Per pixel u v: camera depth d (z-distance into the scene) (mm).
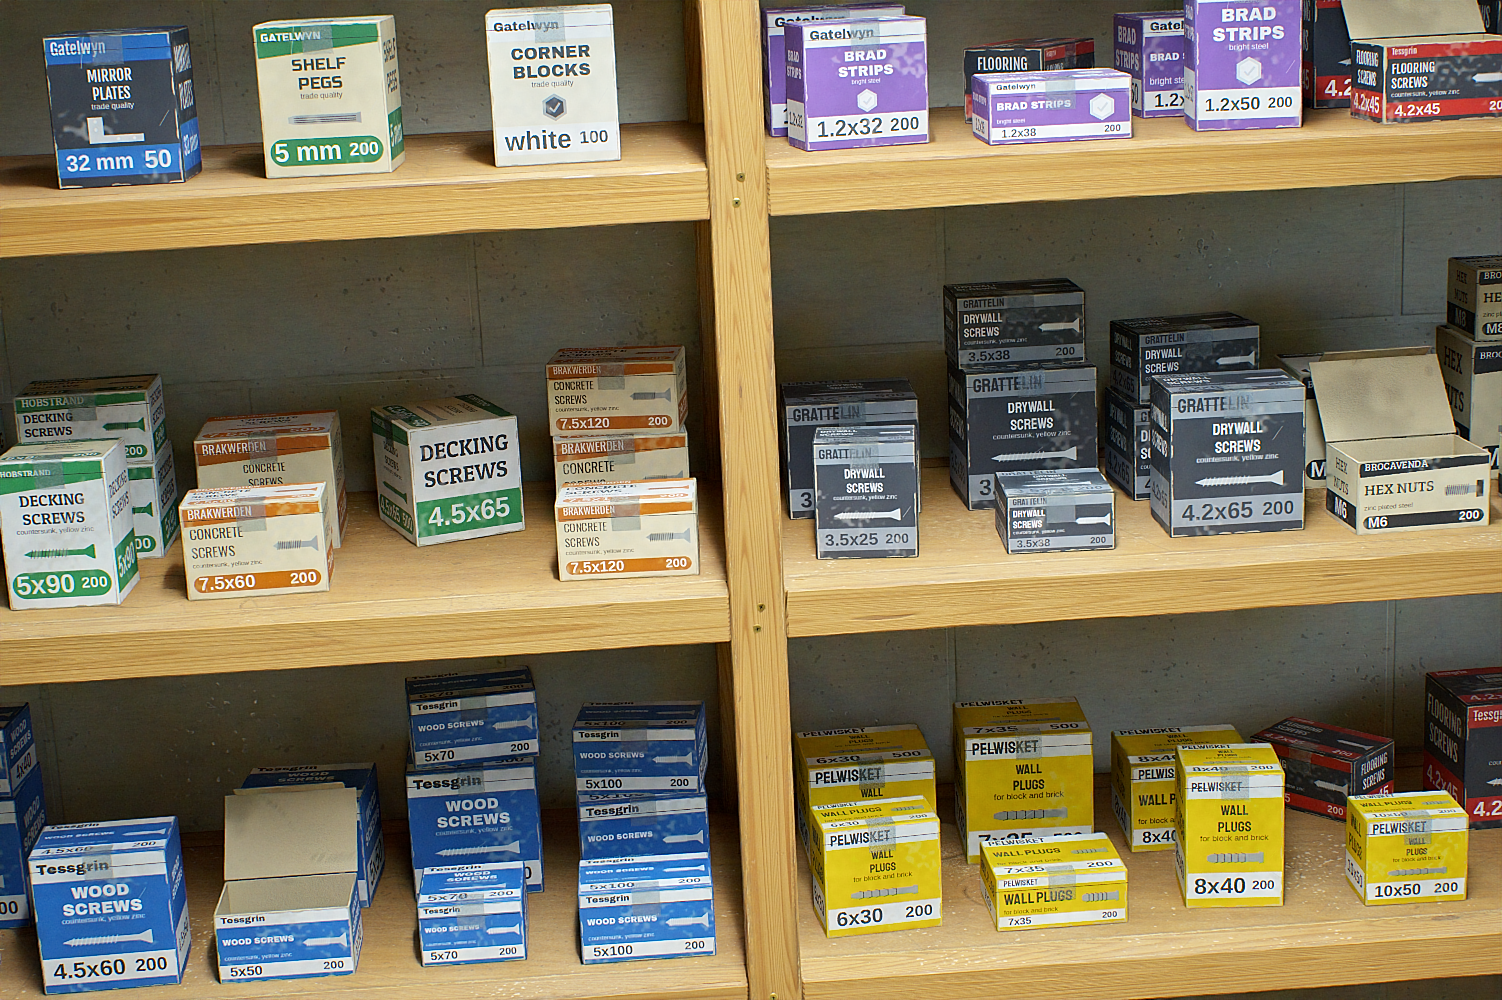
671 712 2204
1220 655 2403
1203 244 2301
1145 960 1999
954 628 2379
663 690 2376
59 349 2258
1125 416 2132
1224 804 2062
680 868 2062
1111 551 1970
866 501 1970
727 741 2342
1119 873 2054
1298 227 2303
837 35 1886
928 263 2289
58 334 2254
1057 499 1963
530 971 2026
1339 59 2045
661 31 2221
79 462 1919
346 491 2308
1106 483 1989
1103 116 1883
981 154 1829
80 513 1930
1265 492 1996
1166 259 2302
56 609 1946
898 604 1910
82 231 1800
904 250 2285
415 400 2290
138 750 2358
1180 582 1921
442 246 2257
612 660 2365
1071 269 2299
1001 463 2111
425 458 2070
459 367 2285
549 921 2124
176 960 2026
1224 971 2006
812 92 1892
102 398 2059
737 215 1826
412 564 2032
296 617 1892
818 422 2097
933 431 2329
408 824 2367
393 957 2066
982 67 2049
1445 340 2184
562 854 2274
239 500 1942
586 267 2270
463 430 2080
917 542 1976
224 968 2025
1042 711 2233
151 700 2346
